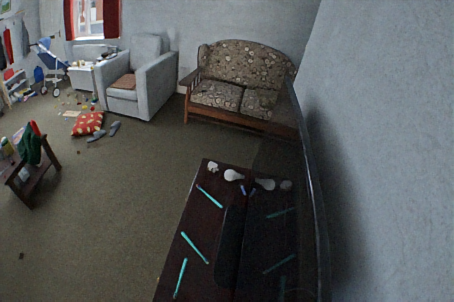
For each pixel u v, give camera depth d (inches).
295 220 11.72
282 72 83.42
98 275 34.26
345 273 9.70
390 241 7.04
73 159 59.25
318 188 10.92
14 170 30.18
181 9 76.68
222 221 30.75
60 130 68.36
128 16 80.26
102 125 76.81
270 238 15.44
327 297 5.89
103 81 71.29
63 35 87.53
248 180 38.50
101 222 45.92
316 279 6.84
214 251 26.53
